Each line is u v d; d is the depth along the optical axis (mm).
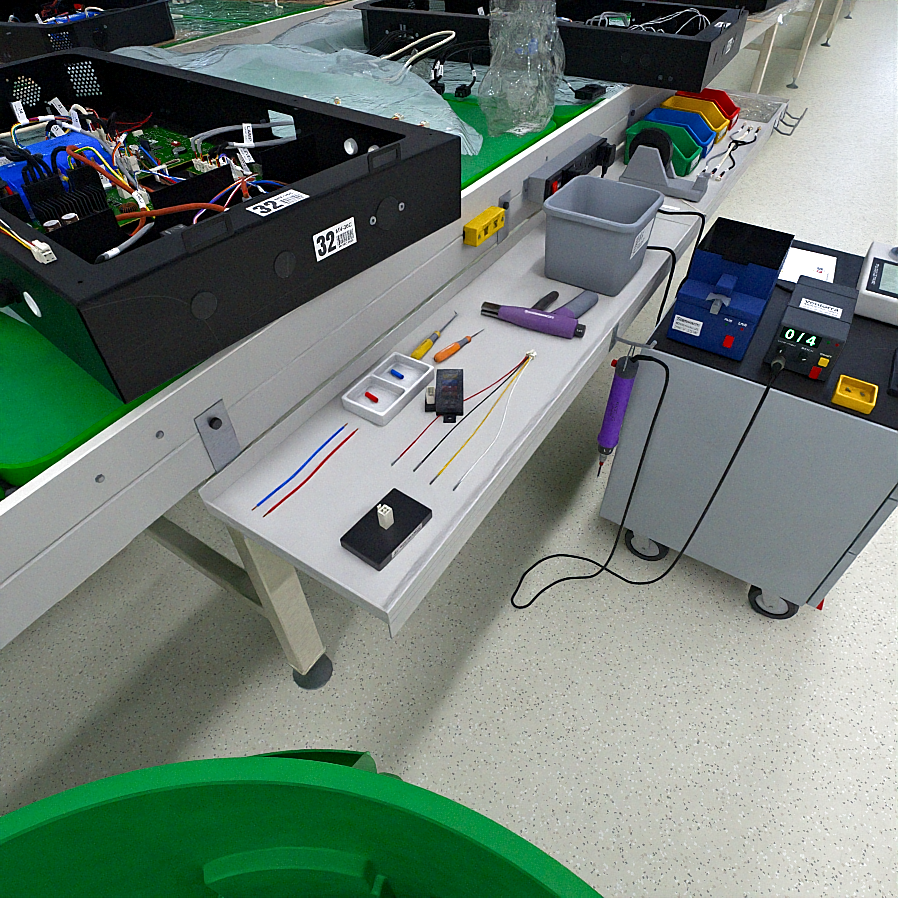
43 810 341
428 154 648
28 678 1199
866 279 1040
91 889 416
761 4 1879
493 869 352
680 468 1108
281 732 1122
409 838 388
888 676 1168
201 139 815
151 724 1133
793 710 1128
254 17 2029
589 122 1210
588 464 1595
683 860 961
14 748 1100
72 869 386
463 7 1811
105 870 408
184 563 1395
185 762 361
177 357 522
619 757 1079
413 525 646
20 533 508
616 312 955
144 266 472
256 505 688
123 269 470
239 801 380
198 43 1814
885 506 925
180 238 505
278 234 546
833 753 1070
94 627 1280
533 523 1461
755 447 991
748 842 975
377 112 1060
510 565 1377
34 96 1182
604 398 1782
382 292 830
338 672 1204
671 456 1102
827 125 3547
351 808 371
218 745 1105
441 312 963
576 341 901
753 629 1250
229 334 554
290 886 497
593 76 1352
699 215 1170
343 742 1108
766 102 1758
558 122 1169
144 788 351
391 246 670
